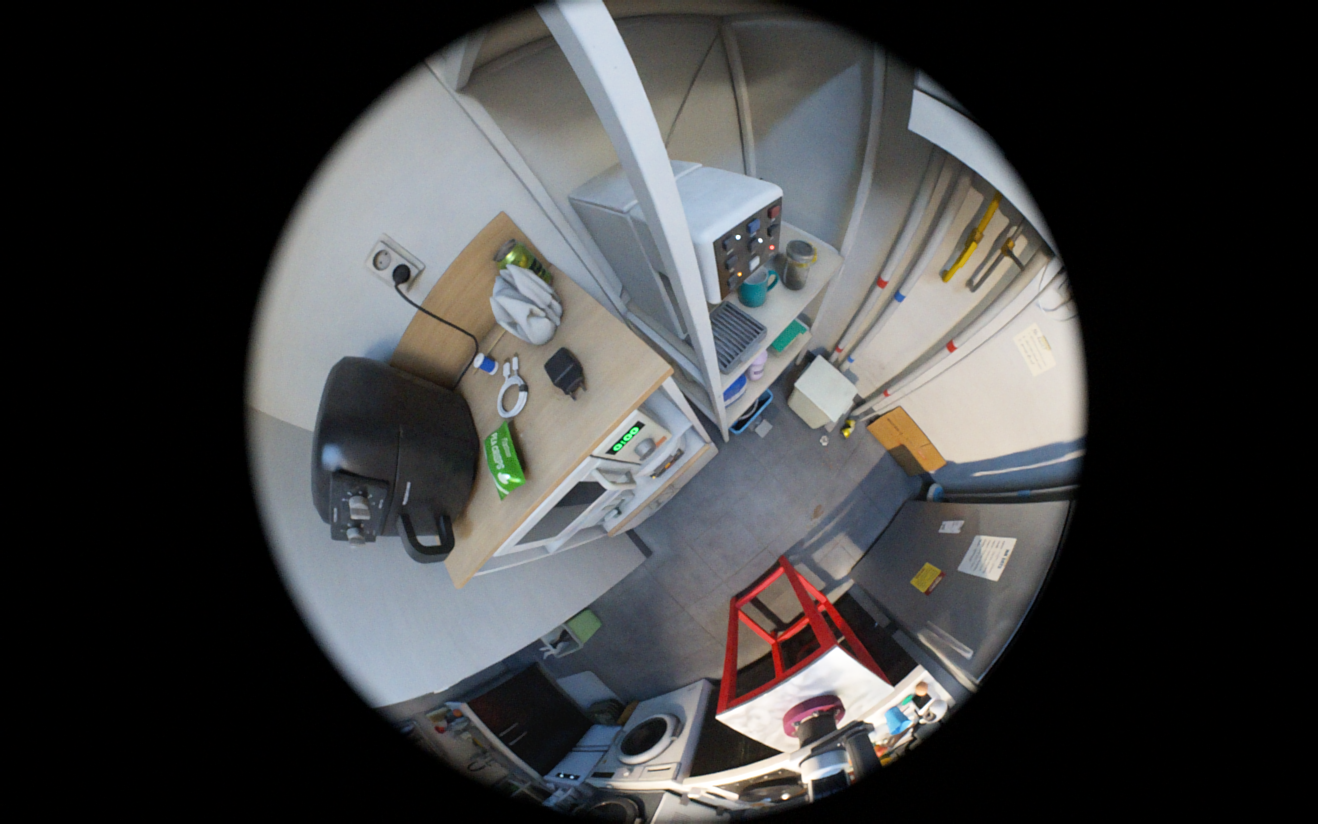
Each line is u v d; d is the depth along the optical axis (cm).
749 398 103.5
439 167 16.9
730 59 19.0
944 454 70.2
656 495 97.1
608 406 32.2
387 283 23.0
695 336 33.8
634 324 69.7
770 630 98.0
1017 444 26.0
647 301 57.2
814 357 127.2
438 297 32.3
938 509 63.4
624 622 119.8
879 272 55.2
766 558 113.2
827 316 94.5
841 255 57.9
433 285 31.7
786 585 105.1
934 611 29.4
